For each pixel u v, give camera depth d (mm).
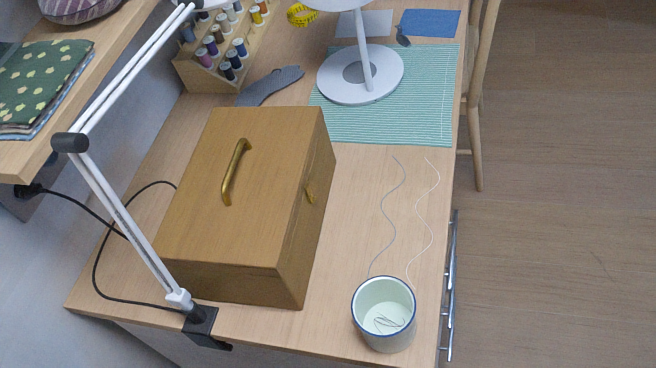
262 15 1244
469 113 1390
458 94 952
